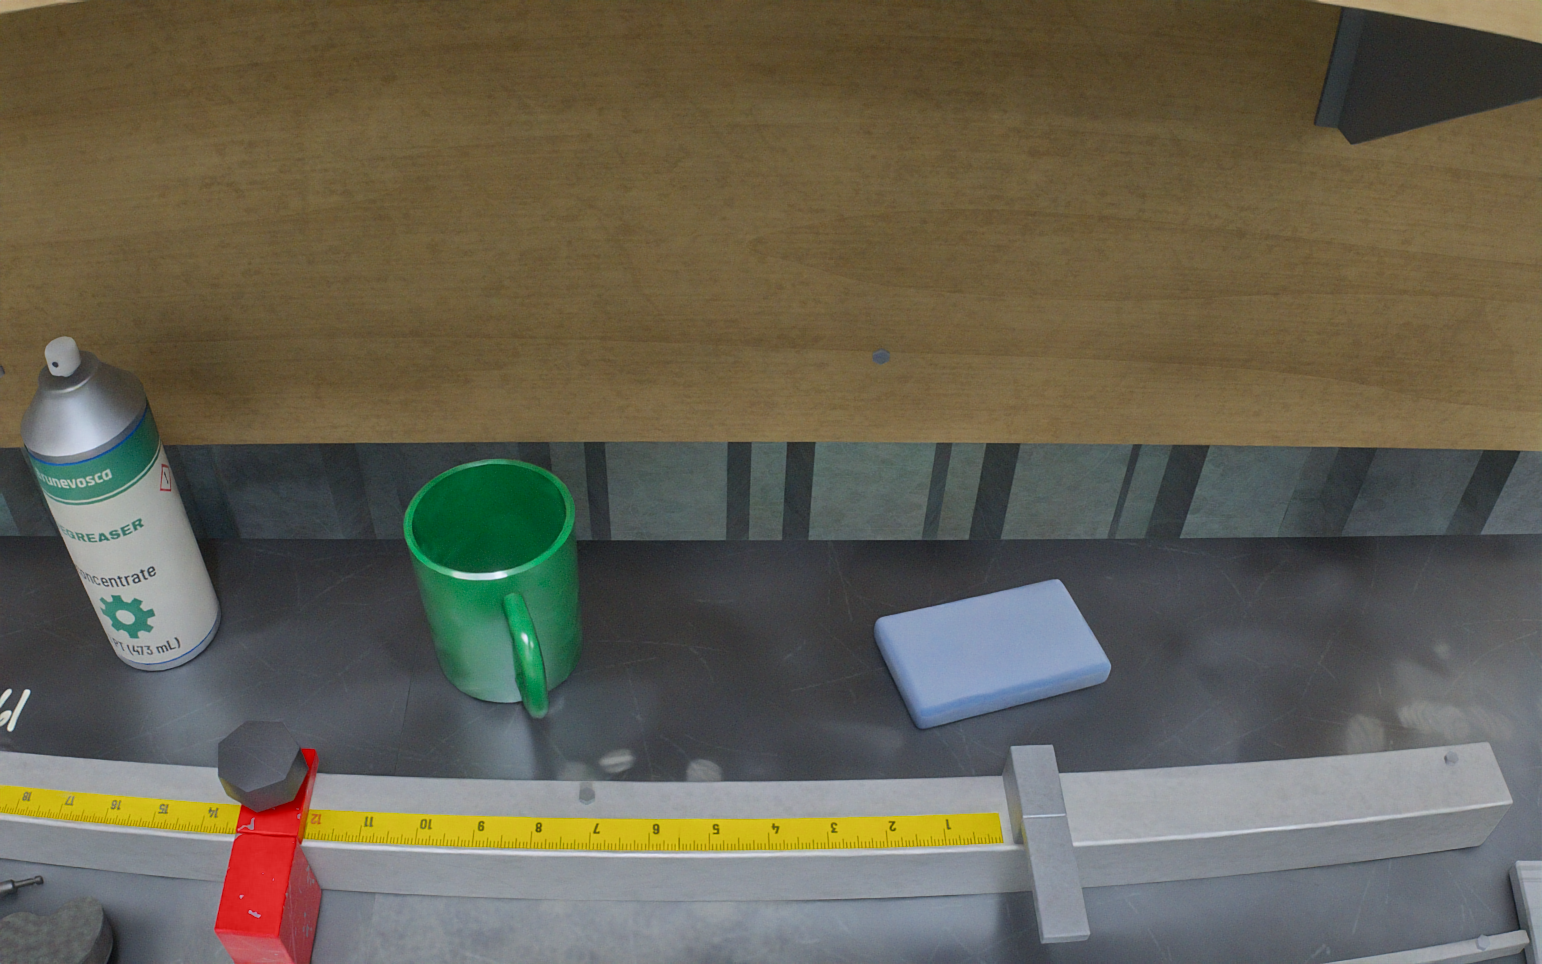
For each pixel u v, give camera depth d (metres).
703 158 0.597
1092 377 0.693
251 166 0.585
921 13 0.548
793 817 0.553
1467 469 0.875
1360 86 0.554
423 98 0.567
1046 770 0.547
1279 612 0.701
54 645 0.652
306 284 0.634
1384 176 0.605
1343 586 0.717
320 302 0.642
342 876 0.547
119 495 0.565
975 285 0.650
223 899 0.495
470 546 0.660
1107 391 0.700
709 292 0.649
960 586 0.711
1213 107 0.580
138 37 0.532
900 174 0.606
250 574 0.699
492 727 0.631
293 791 0.517
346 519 0.850
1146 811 0.557
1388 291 0.654
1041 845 0.519
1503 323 0.669
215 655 0.655
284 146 0.579
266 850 0.514
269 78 0.554
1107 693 0.657
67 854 0.542
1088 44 0.559
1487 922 0.548
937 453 0.825
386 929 0.544
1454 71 0.467
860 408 0.703
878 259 0.638
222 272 0.625
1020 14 0.549
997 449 0.838
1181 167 0.603
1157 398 0.704
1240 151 0.597
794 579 0.712
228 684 0.641
